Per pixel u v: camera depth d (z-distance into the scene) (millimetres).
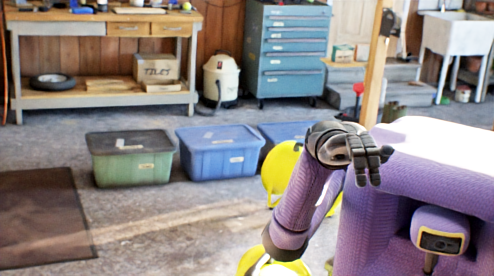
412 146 1360
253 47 6095
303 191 1131
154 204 4154
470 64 7181
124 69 6050
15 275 3310
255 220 4048
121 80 5761
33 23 5086
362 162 883
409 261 1360
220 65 5939
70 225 3814
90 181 4408
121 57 6002
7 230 3712
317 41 6063
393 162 1310
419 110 6510
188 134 4612
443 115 6408
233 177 4619
